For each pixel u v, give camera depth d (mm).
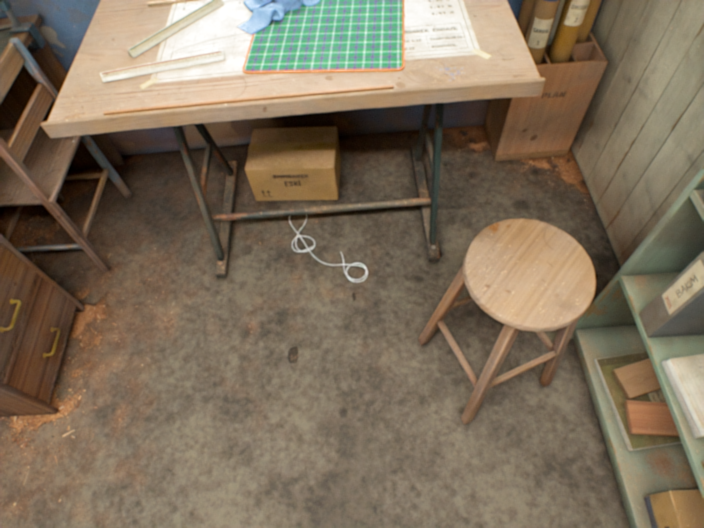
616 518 1394
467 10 1248
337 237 2001
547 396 1600
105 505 1500
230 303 1865
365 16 1255
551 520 1404
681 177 1437
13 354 1480
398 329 1764
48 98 1640
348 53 1172
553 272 1122
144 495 1510
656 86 1518
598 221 1964
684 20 1357
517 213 2011
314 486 1497
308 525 1439
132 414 1654
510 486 1461
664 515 1236
